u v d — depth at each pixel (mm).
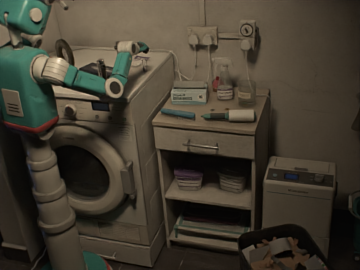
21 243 2442
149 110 2140
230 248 2403
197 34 2279
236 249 2395
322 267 1660
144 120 2093
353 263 2362
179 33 2349
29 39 1890
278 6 2141
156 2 2302
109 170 2082
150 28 2382
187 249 2517
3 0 1605
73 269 2096
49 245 2017
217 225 2557
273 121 2444
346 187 2516
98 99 1943
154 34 2392
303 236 1888
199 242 2449
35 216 2493
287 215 2196
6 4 1591
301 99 2337
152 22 2362
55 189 1901
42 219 1963
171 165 2411
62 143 2085
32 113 1669
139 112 2027
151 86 2134
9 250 2487
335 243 2492
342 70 2204
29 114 1672
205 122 2076
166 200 2388
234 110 2044
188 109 2197
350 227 2593
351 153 2406
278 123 2442
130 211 2239
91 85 1690
